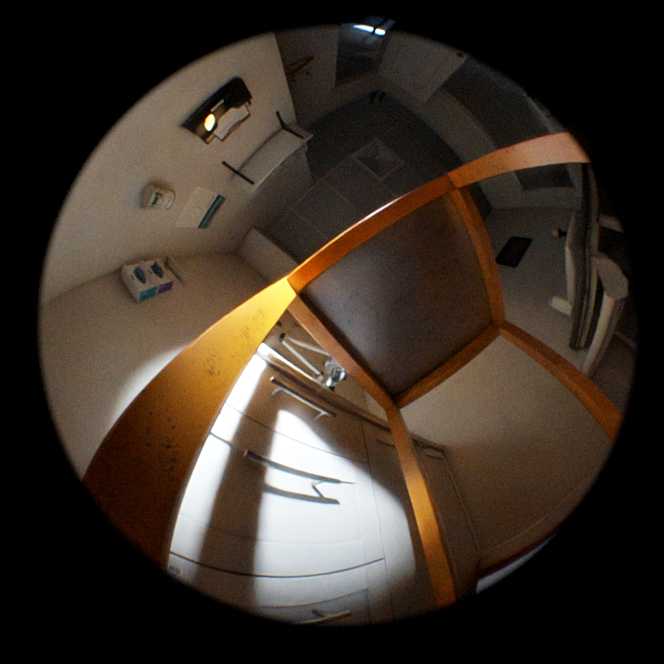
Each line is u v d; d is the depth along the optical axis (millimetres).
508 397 582
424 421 957
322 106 814
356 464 302
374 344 412
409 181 1832
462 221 291
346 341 404
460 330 412
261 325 154
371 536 145
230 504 102
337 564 75
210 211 843
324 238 2190
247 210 1283
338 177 1810
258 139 579
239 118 318
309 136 666
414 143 1499
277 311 201
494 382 714
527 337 275
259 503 128
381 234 309
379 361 434
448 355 446
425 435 875
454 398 892
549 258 579
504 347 768
